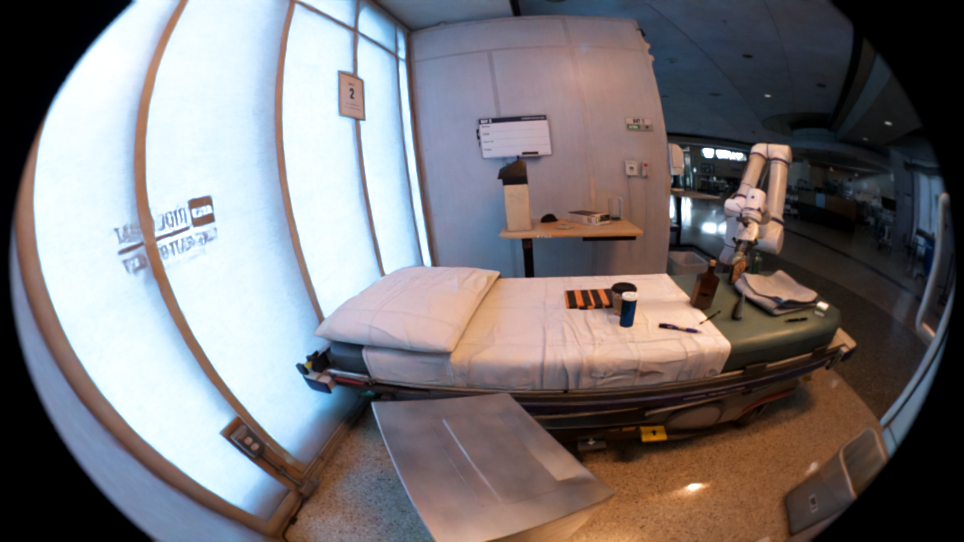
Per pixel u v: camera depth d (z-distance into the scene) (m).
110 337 0.287
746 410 0.759
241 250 0.783
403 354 0.844
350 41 1.141
